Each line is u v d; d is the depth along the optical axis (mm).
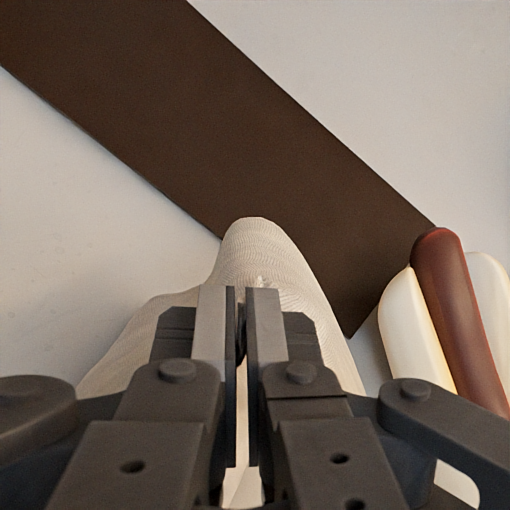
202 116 285
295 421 87
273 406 98
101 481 72
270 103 296
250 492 268
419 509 113
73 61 271
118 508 69
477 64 348
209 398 98
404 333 261
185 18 291
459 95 341
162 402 95
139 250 271
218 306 128
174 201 274
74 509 68
